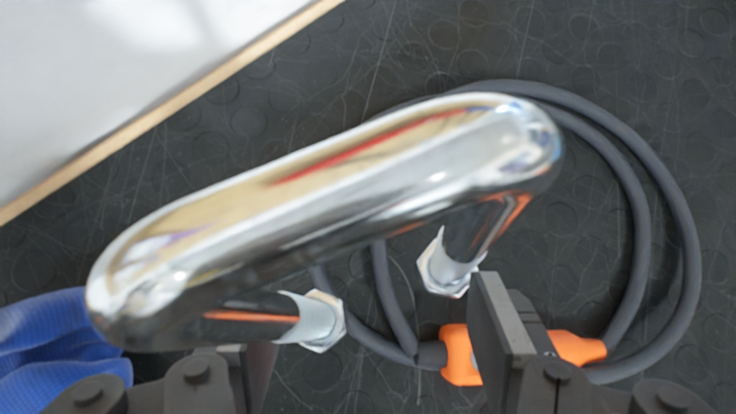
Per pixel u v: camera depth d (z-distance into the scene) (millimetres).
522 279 304
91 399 84
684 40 363
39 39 219
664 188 324
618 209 324
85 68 253
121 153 295
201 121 306
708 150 342
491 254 306
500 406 103
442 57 337
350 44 331
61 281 274
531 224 314
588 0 362
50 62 234
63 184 290
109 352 232
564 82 343
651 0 369
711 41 366
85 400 84
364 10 339
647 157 326
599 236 317
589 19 358
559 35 352
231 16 303
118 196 289
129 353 269
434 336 290
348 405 275
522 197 52
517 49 345
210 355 96
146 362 268
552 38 351
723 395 301
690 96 352
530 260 308
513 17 351
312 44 328
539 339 108
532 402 84
